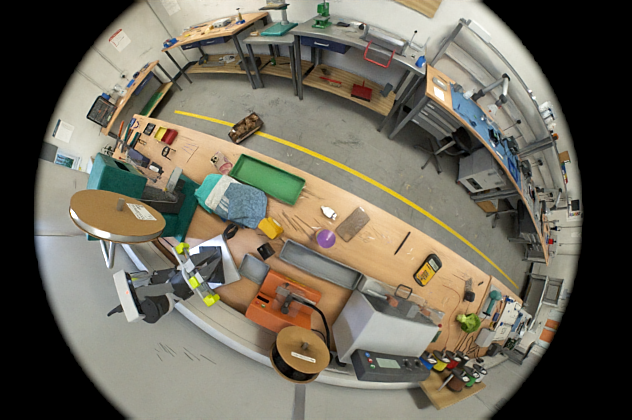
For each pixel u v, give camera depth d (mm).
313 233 581
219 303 498
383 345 339
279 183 597
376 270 565
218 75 1657
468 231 1393
